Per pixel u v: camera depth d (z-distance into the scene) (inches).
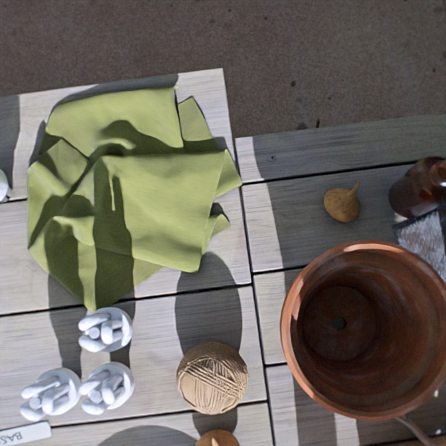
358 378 20.63
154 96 24.07
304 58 60.71
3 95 60.27
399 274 19.48
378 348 22.20
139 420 23.00
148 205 23.55
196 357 21.13
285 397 23.10
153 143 24.44
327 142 24.57
